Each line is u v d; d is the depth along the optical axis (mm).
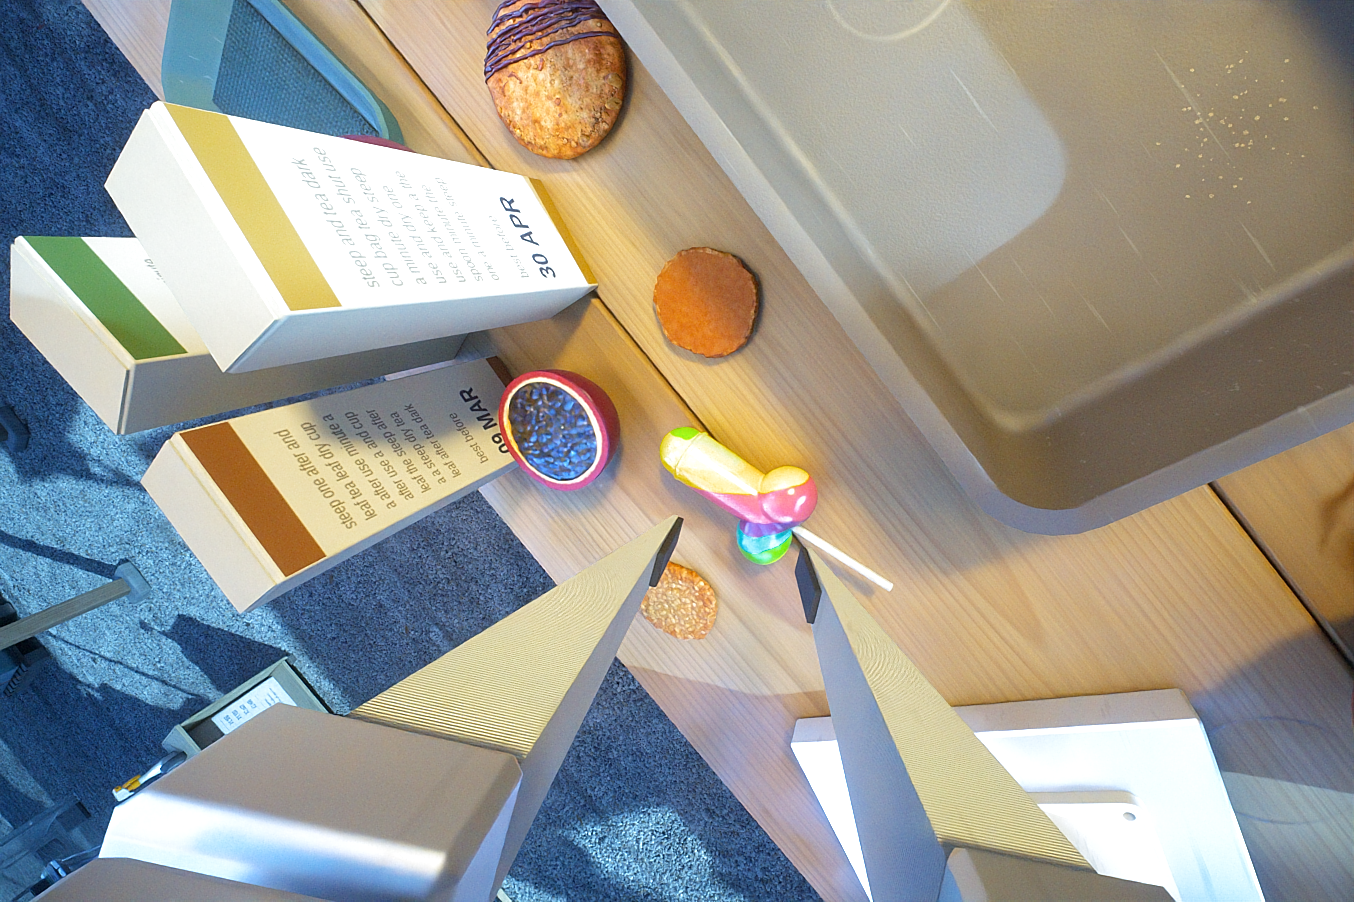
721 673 272
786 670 258
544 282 195
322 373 200
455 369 233
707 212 204
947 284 180
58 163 1804
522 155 223
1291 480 167
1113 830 198
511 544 1581
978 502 146
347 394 188
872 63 169
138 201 117
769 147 168
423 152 239
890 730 61
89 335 141
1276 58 138
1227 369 143
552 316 240
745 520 208
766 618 252
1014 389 183
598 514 268
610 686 1645
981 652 220
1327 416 115
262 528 148
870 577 208
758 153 150
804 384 212
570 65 191
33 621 2228
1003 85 159
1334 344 125
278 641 2264
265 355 126
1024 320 176
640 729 1634
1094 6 147
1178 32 143
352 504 171
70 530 2686
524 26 191
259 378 178
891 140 173
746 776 289
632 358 234
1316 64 136
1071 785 204
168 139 109
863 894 286
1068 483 148
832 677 89
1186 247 156
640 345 232
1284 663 183
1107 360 171
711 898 1776
